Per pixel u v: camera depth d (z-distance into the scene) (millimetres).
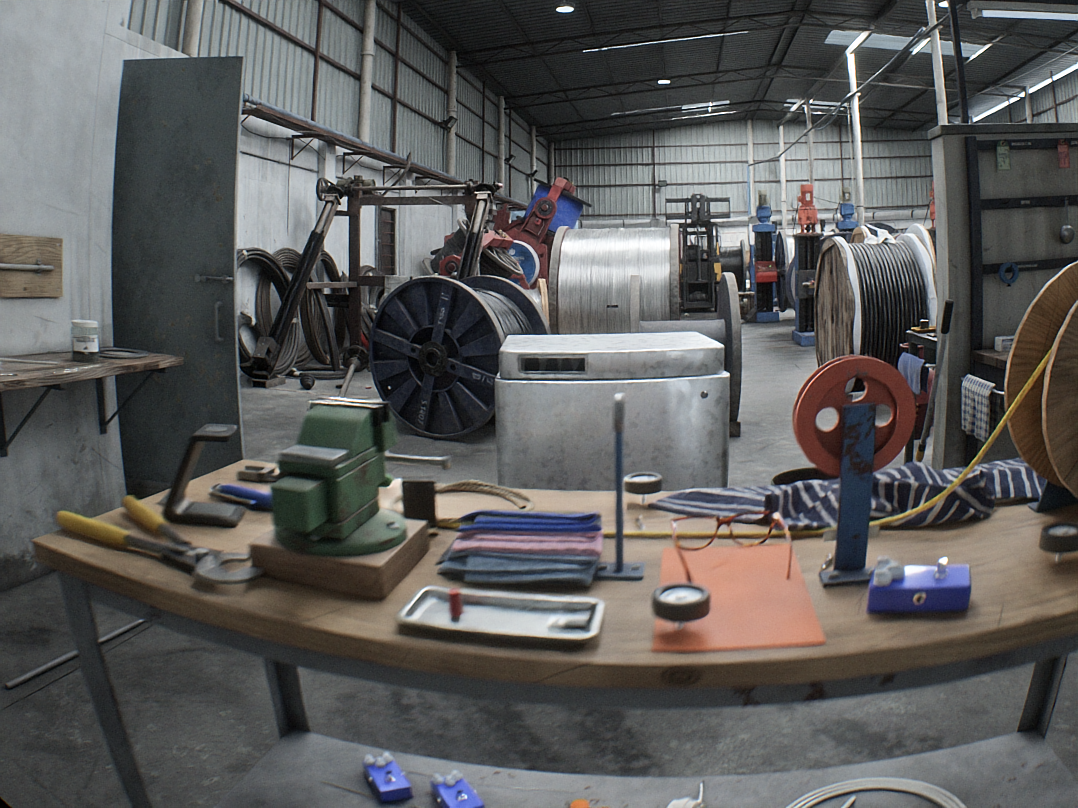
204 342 2854
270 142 8218
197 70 2990
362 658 638
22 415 2066
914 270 5765
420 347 5217
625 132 28465
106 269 2677
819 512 970
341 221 10113
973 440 2665
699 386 2336
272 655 667
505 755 1441
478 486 1203
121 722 672
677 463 2292
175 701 1437
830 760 1323
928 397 4472
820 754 1358
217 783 1124
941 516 887
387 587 755
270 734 1394
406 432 5252
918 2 14197
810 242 10905
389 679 651
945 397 2759
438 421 5150
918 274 5733
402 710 1626
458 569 821
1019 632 562
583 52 17410
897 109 24039
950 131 2867
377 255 11251
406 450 4711
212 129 2971
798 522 968
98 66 2655
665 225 27637
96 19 2627
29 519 1974
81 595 697
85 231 2559
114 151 2769
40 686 1271
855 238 10779
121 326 2800
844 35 16940
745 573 816
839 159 27431
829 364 862
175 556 744
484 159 18762
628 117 25599
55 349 2309
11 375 1703
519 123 23362
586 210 28311
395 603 734
